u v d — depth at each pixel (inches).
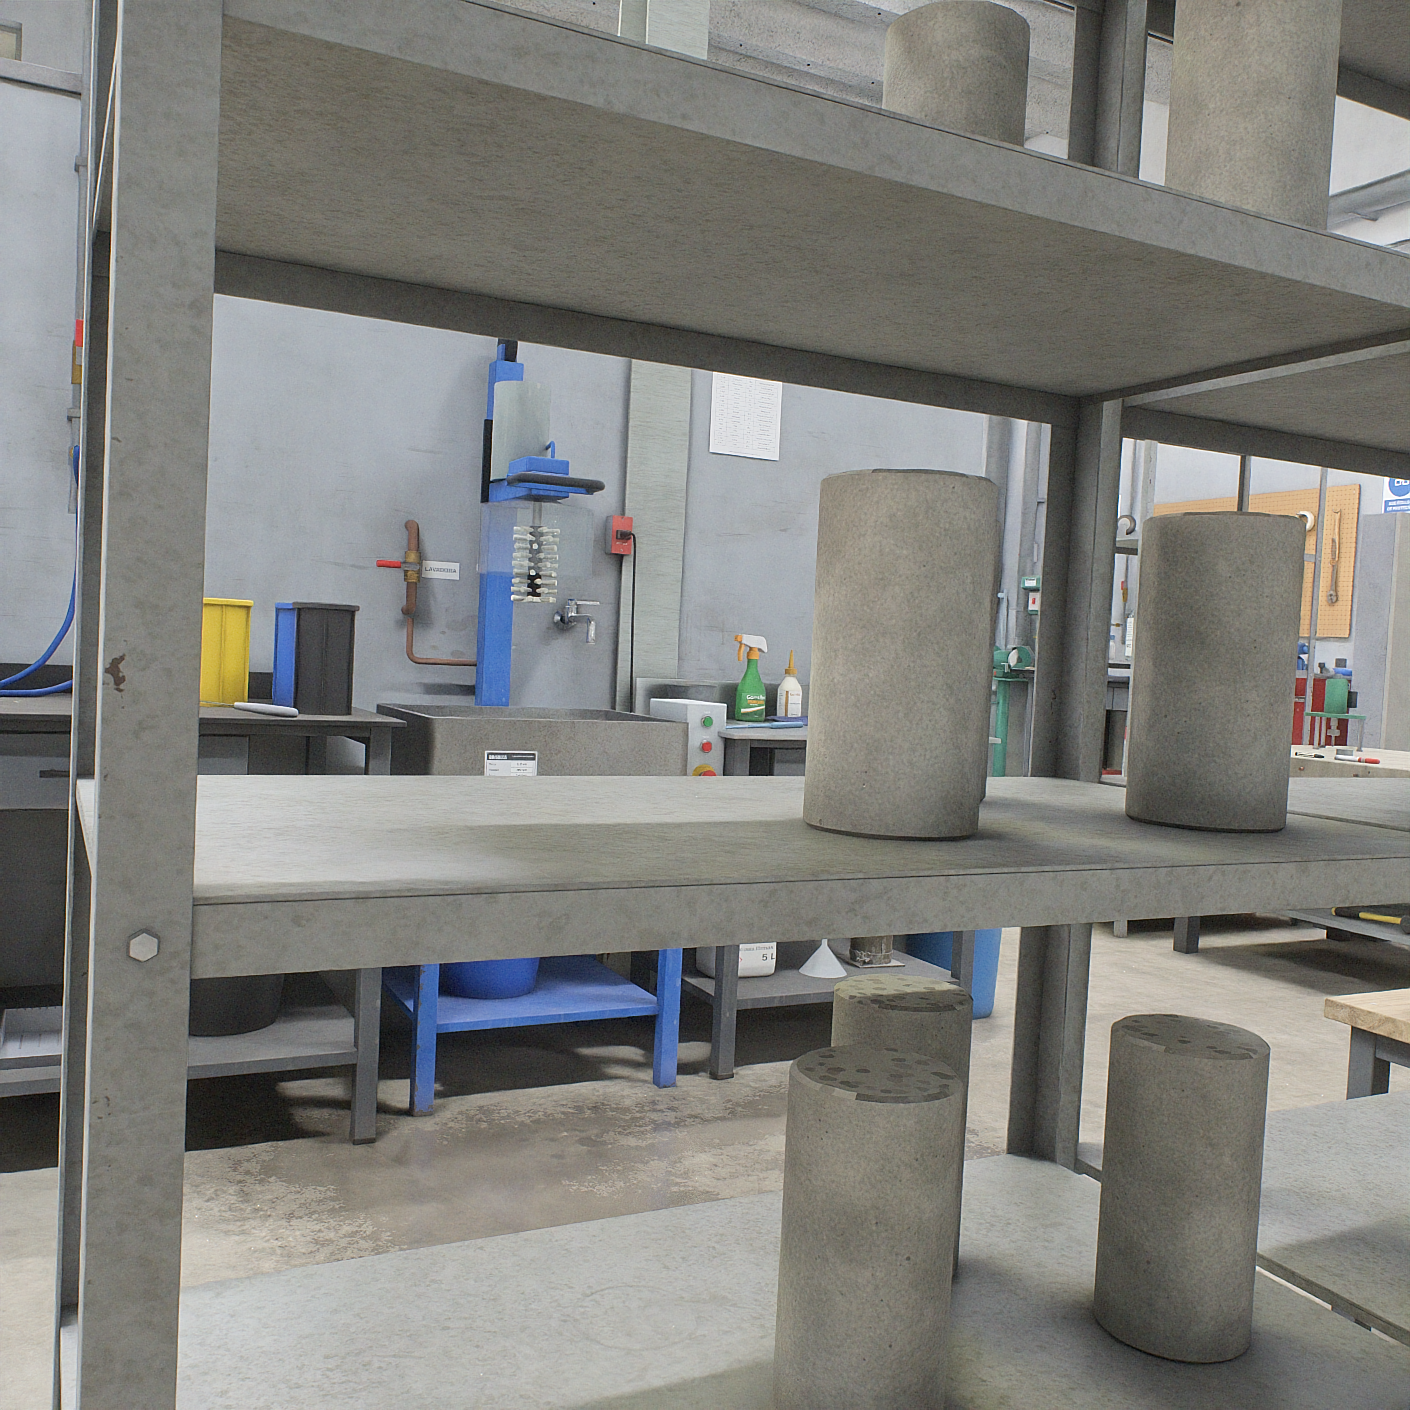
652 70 21.05
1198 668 32.63
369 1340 32.35
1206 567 32.51
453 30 19.60
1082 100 45.54
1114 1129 34.44
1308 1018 148.32
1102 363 40.81
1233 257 26.94
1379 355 36.98
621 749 110.08
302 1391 30.04
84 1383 18.32
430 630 125.77
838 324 37.65
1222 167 32.23
